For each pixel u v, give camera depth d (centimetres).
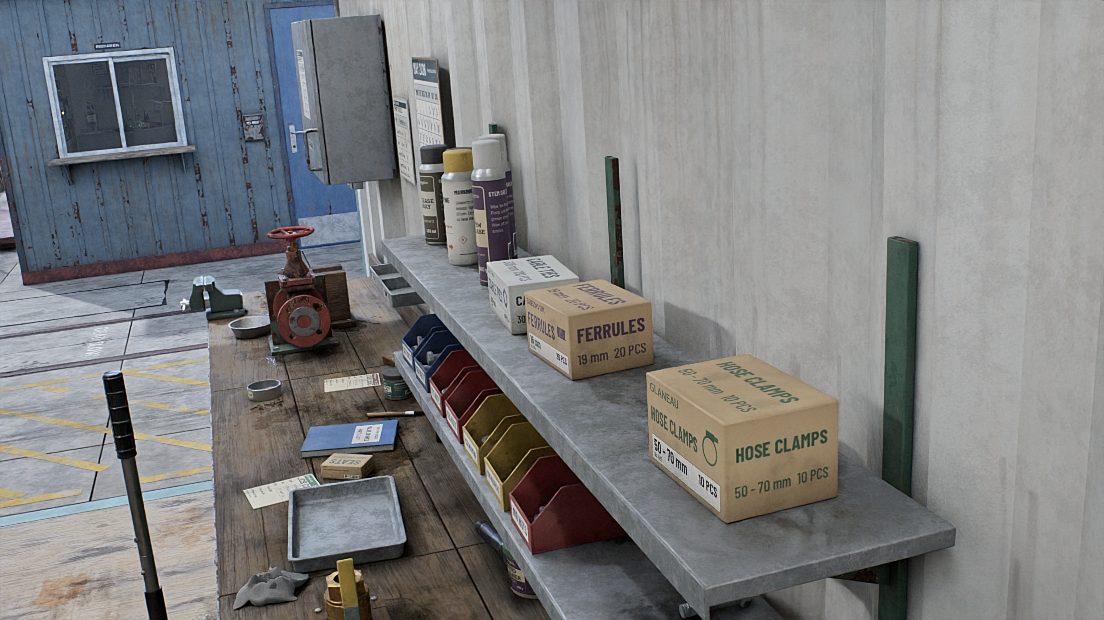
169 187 882.2
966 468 87.0
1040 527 82.1
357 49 320.4
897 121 86.9
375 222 403.4
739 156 114.2
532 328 134.8
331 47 317.9
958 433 86.8
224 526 206.7
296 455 239.6
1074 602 79.5
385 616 166.1
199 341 667.0
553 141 183.3
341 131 324.7
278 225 916.6
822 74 101.9
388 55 317.6
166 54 861.8
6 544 406.2
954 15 79.0
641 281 156.0
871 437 101.0
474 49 229.4
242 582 184.9
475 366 183.0
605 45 153.4
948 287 84.5
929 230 85.0
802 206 107.0
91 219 869.2
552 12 176.4
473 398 181.2
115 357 644.3
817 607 117.7
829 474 90.5
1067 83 73.1
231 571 189.0
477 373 180.4
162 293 802.3
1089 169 72.3
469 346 147.6
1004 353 82.4
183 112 871.7
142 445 499.4
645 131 138.0
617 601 122.5
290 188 912.0
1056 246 76.4
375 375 290.9
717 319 133.1
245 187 901.3
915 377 89.6
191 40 860.5
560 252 188.6
